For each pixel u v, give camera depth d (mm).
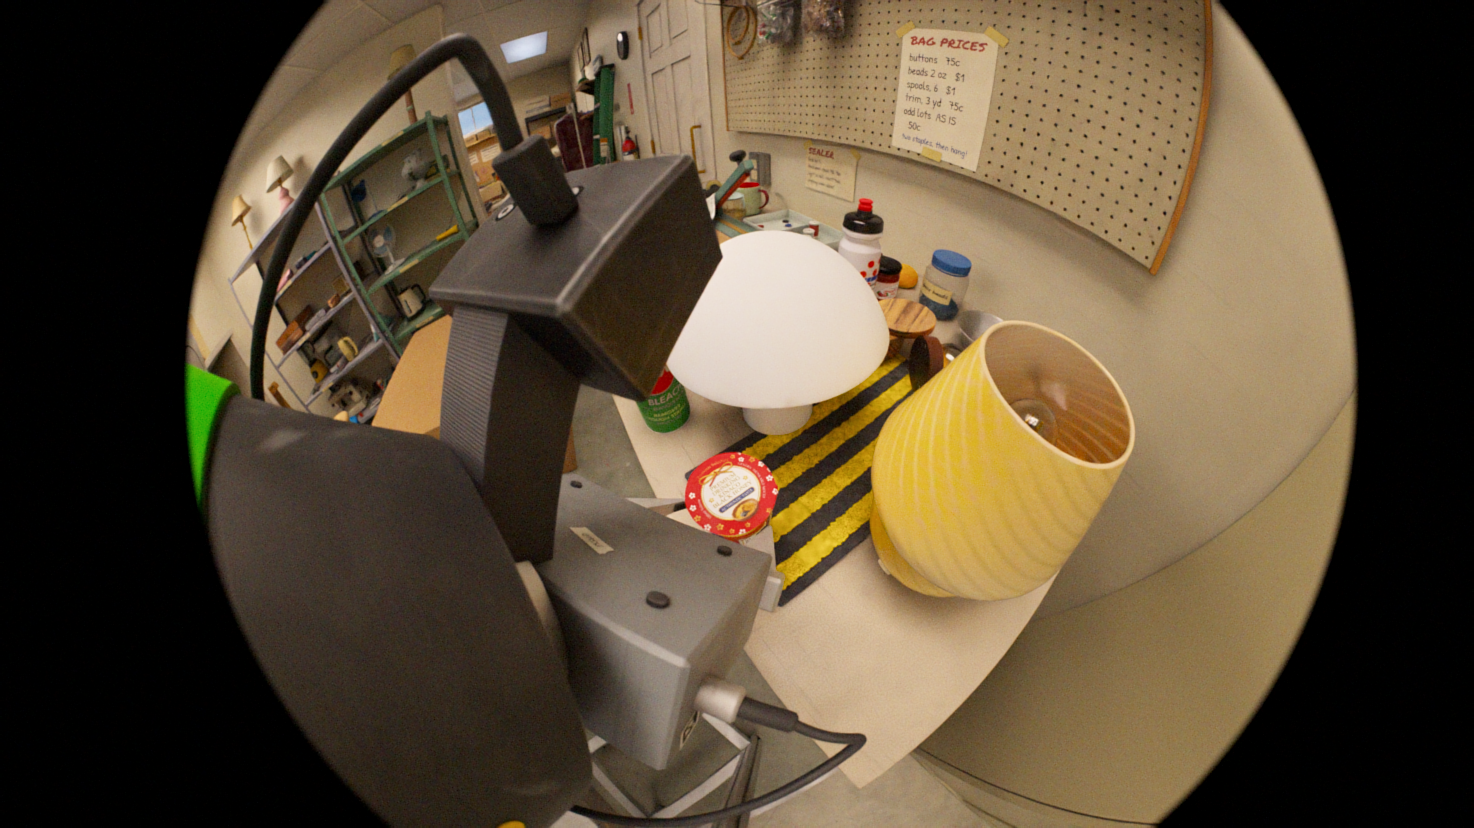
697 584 88
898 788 495
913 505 185
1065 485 117
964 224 567
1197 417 260
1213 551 192
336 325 1139
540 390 60
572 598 59
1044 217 419
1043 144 331
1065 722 241
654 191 54
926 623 254
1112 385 146
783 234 295
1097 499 116
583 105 3750
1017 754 258
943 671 217
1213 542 204
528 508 61
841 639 253
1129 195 252
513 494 56
